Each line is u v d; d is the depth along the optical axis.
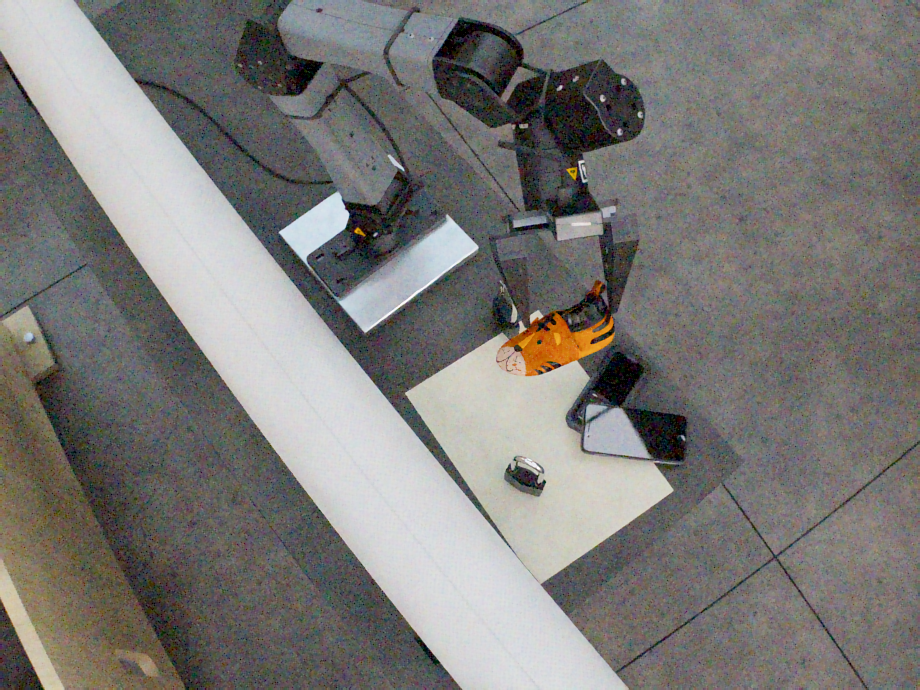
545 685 0.920
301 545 1.134
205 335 1.083
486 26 0.809
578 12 2.194
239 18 1.430
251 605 1.685
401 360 1.224
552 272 1.272
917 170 2.054
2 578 1.087
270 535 1.734
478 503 1.157
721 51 2.161
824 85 2.134
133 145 1.146
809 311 1.916
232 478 1.772
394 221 1.137
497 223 1.298
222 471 1.777
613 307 0.905
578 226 0.785
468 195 1.314
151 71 1.392
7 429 1.447
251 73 0.938
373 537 0.988
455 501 1.011
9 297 1.904
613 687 0.943
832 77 2.144
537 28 2.173
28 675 1.619
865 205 2.014
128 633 1.463
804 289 1.934
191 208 1.115
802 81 2.136
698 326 1.900
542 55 2.143
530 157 0.848
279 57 0.886
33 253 1.942
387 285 1.243
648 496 1.162
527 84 0.848
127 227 1.137
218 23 1.427
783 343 1.889
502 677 0.930
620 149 2.051
